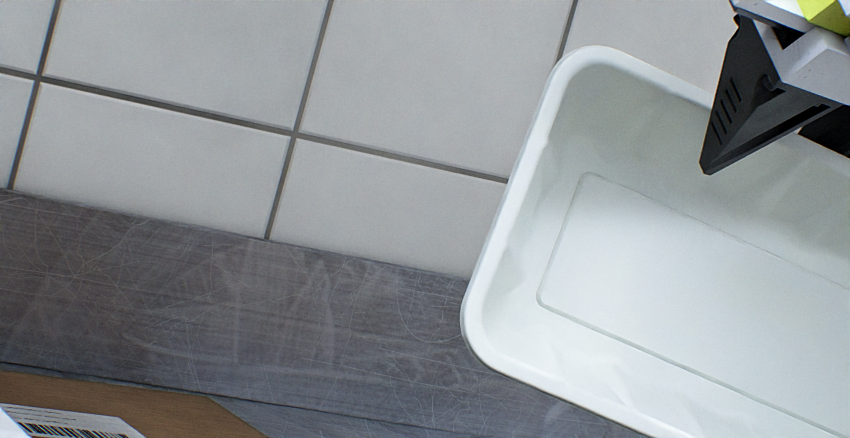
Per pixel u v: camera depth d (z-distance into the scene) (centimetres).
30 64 122.7
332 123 131.4
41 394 118.3
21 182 124.0
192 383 130.6
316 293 132.8
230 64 127.8
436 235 136.1
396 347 135.9
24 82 122.8
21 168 123.8
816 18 79.6
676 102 86.7
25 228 124.0
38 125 123.7
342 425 132.7
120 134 125.9
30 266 124.7
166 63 126.1
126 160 126.4
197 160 128.2
